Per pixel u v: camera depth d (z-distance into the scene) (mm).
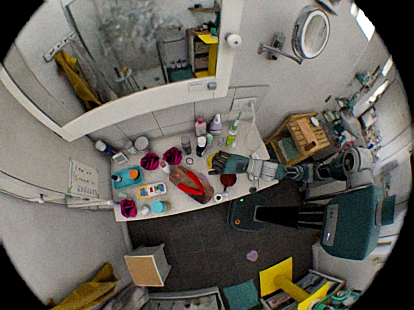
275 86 594
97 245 729
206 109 671
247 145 790
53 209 444
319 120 1216
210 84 316
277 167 456
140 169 717
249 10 221
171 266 1174
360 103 944
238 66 452
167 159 698
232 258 1207
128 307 433
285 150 1108
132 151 730
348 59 301
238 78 516
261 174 461
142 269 805
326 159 1623
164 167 590
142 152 743
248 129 831
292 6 164
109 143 699
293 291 589
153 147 790
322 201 1114
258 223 1146
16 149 113
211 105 649
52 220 399
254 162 459
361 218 116
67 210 574
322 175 396
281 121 1030
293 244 1200
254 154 753
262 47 289
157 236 1315
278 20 240
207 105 642
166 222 1381
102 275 528
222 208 1439
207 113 706
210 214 1416
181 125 752
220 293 1009
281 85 590
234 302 921
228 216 1298
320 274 707
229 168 461
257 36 319
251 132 823
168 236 1319
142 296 702
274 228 1315
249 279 1071
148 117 609
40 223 288
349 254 99
